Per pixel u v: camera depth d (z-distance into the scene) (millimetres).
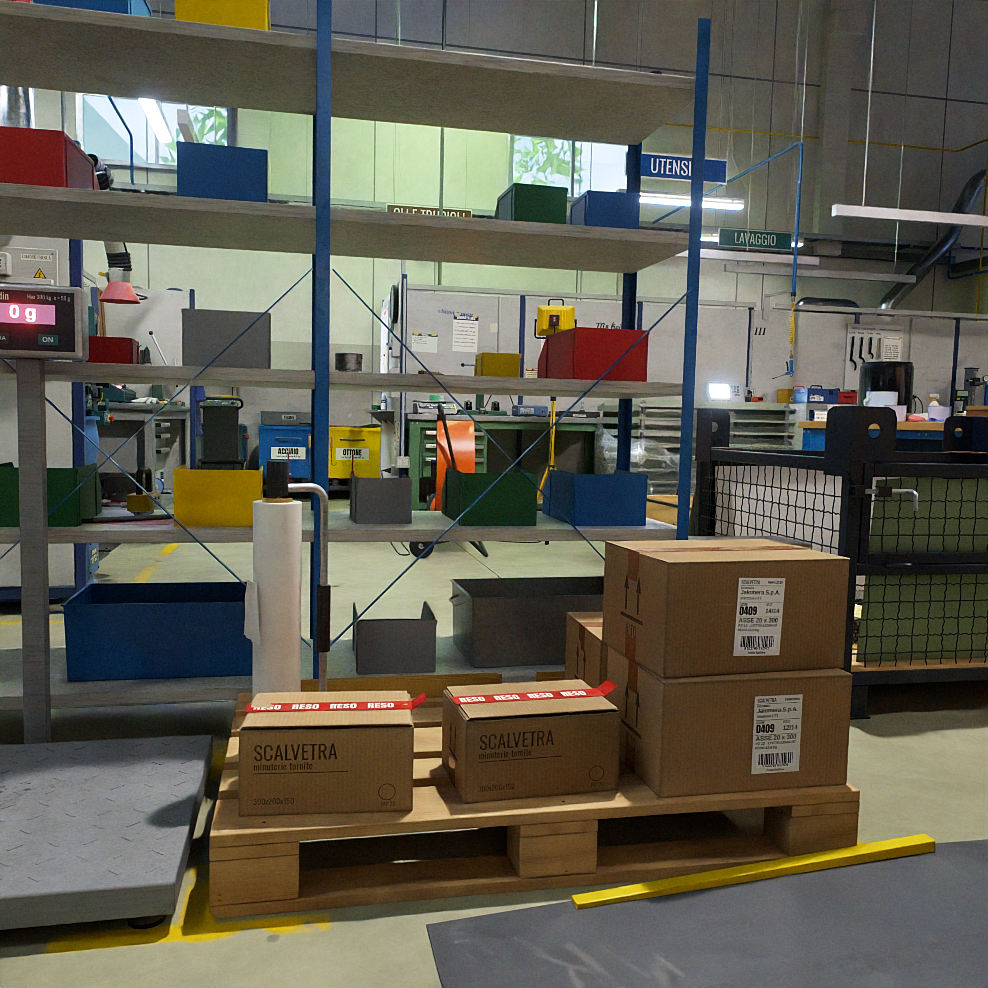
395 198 10276
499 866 1669
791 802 1724
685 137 10926
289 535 1808
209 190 2250
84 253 9654
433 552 5773
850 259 11519
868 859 1641
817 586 1766
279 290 10100
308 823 1552
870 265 11584
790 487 3599
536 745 1670
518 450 7756
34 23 2105
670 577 1676
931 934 1417
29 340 2017
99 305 7386
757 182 11168
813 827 1738
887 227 11587
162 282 9839
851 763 2288
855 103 11347
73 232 2483
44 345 2024
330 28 2206
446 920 1526
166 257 9826
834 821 1747
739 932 1444
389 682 2245
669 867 1682
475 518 2465
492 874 1639
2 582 3693
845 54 11112
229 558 5340
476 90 2452
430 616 2567
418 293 7465
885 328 8363
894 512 2633
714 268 11149
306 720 1597
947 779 2200
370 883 1598
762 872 1598
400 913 1544
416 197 10324
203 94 2536
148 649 2344
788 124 11186
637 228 2546
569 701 1741
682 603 1688
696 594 1695
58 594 3747
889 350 8391
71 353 2038
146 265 9791
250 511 2340
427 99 2529
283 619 1815
